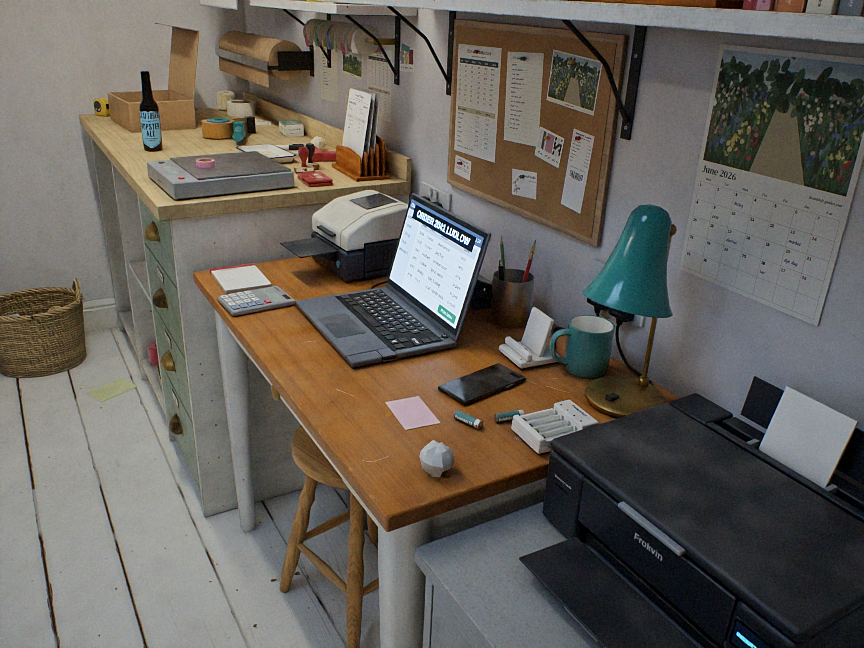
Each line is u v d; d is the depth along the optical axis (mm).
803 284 1058
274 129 2611
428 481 1034
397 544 1041
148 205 1768
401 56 1945
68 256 2991
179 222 1720
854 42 631
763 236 1101
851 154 963
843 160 974
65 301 2907
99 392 2672
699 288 1229
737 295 1166
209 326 1856
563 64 1392
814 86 990
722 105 1121
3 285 2909
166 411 2346
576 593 894
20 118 2722
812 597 751
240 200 1763
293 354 1375
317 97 2484
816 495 909
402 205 1734
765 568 788
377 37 1982
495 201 1670
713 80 1132
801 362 1088
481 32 1598
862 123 943
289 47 2425
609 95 1306
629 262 1106
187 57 2567
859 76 936
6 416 2505
